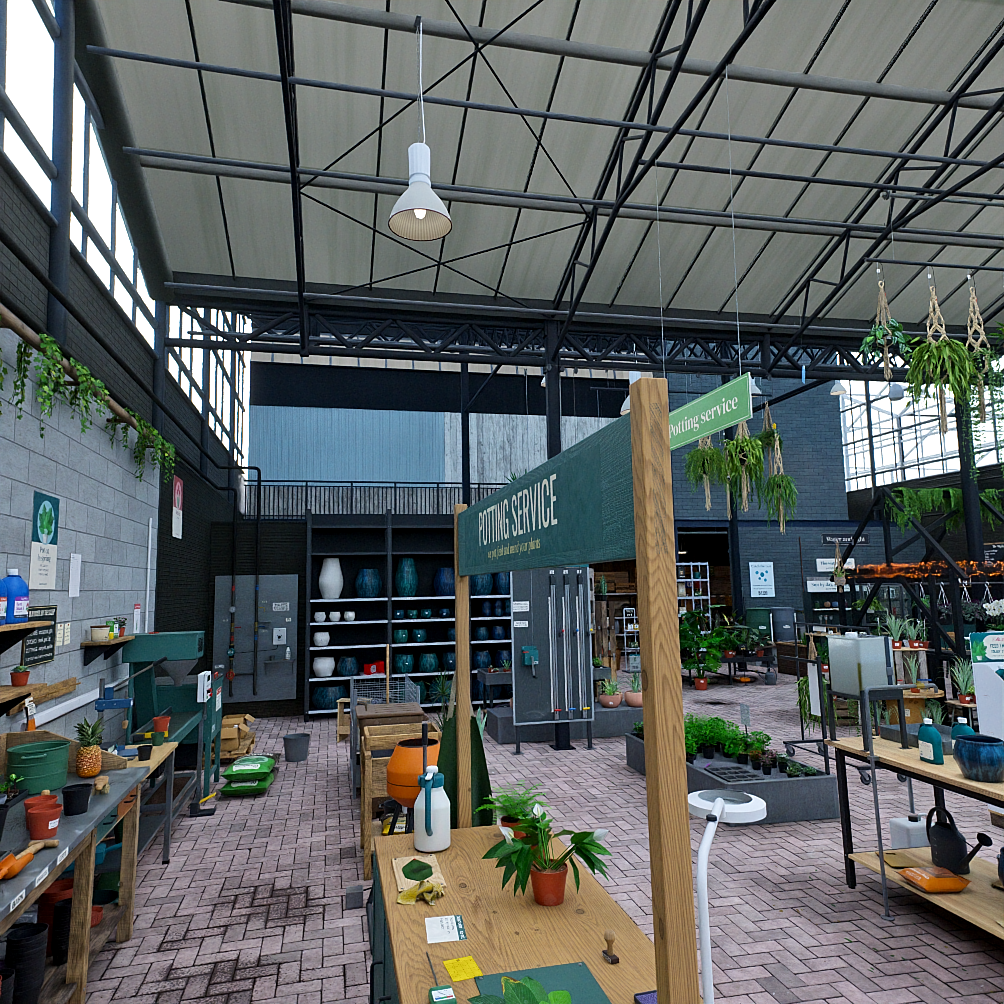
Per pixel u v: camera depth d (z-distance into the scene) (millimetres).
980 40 6558
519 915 2128
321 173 6425
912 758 4192
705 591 20282
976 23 6420
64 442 5025
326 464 16140
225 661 10846
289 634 11084
